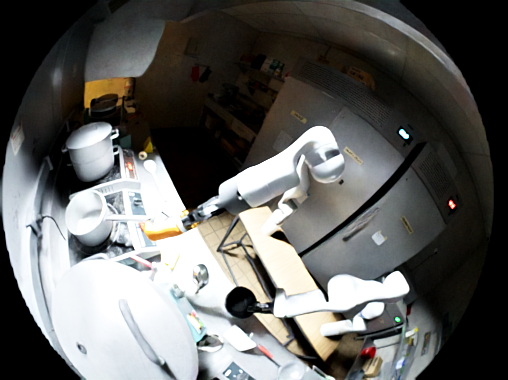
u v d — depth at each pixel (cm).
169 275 49.9
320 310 28.5
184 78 204.8
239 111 248.3
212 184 224.9
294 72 117.3
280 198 174.5
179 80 202.3
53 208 27.7
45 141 19.3
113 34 34.6
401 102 93.6
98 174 47.4
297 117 132.5
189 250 61.0
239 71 254.9
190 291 49.3
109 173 54.5
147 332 14.2
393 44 34.8
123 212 47.8
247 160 197.5
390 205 89.1
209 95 254.0
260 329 47.4
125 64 71.4
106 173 52.5
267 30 167.9
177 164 222.5
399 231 84.3
